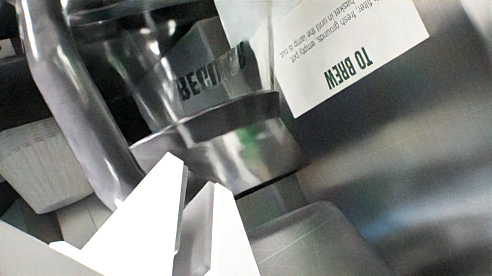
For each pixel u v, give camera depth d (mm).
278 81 554
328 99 512
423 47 426
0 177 1045
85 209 1099
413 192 471
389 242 506
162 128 354
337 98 504
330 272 341
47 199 896
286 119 561
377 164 491
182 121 351
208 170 352
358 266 353
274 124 380
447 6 403
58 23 297
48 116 795
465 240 446
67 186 899
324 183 546
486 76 396
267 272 336
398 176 478
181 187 153
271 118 382
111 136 295
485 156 414
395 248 502
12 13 440
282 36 533
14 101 681
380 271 363
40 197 897
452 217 449
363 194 513
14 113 722
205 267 138
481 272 443
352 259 354
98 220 1104
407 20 430
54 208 946
